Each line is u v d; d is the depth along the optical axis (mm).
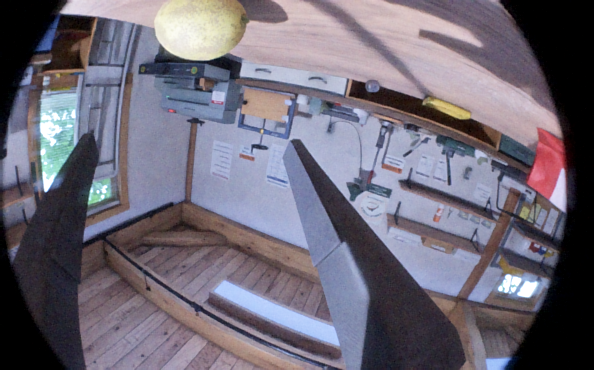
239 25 175
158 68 1572
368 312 53
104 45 1273
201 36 166
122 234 2125
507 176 1327
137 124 1992
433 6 112
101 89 1443
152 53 1825
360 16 180
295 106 1638
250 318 1834
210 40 171
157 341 1433
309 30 261
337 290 66
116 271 1920
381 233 2273
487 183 1751
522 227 1640
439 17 123
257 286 2333
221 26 165
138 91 1862
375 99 1884
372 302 53
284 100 1590
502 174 1330
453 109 416
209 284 2198
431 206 2026
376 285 55
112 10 192
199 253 2608
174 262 2351
